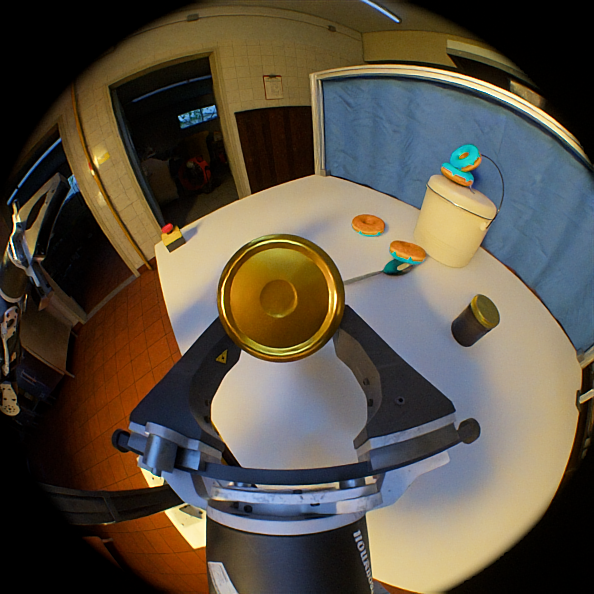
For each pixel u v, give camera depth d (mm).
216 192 2868
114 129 553
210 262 472
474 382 237
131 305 1381
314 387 274
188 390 70
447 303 343
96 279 1805
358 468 51
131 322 1259
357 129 563
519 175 211
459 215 299
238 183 1828
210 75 1723
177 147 3736
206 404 81
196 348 90
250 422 245
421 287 374
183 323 359
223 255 484
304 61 936
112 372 973
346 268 419
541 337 241
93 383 892
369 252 450
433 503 131
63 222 2059
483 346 273
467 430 51
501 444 149
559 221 147
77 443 507
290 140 1738
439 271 401
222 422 244
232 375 291
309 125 1695
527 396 178
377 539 111
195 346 91
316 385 276
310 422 243
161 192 2507
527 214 252
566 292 191
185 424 57
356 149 643
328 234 504
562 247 170
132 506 103
